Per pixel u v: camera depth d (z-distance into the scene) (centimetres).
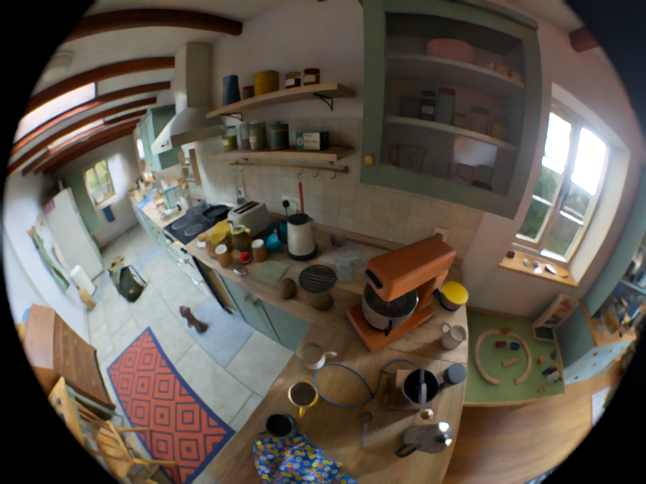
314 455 24.3
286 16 54.7
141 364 82.7
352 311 67.7
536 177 48.7
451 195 49.8
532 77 17.2
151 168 154.5
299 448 26.4
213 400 83.2
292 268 92.9
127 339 96.8
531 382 38.4
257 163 110.4
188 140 89.2
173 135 78.0
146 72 66.6
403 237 98.9
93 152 153.1
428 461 18.2
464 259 88.3
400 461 20.7
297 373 49.0
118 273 123.0
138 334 108.2
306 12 51.1
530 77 17.6
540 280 64.8
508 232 68.3
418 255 50.0
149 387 68.2
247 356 123.4
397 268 45.9
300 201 106.5
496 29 14.6
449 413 30.9
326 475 18.8
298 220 90.1
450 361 47.5
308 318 68.6
